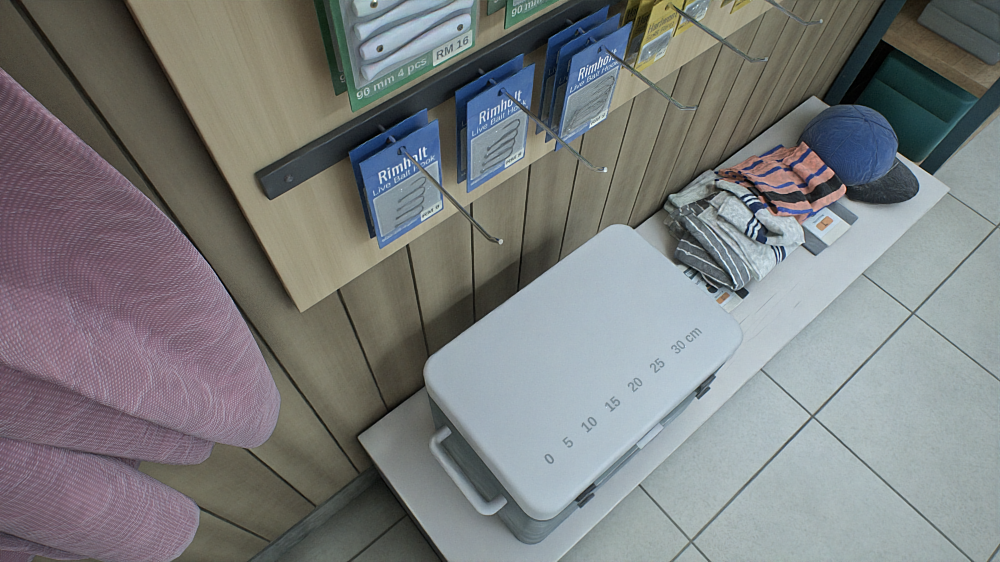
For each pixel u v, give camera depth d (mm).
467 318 1015
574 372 812
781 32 1060
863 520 1273
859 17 1291
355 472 1178
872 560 1236
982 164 1750
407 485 1000
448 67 531
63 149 283
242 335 520
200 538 921
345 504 1260
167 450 530
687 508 1279
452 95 550
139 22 344
